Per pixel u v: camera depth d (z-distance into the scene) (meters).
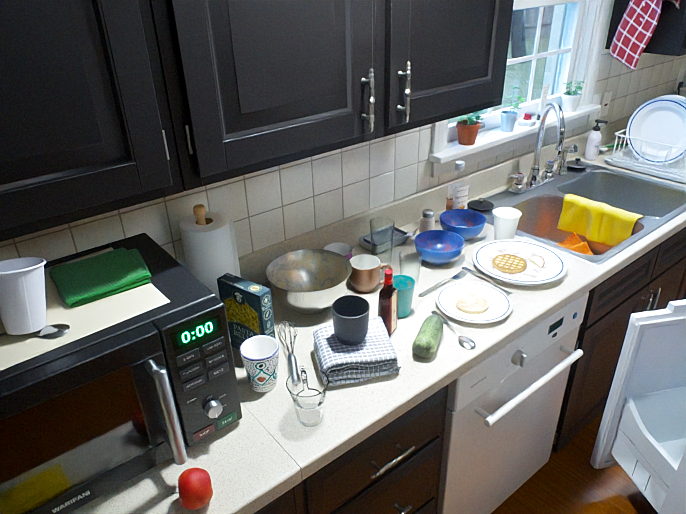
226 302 1.269
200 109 0.956
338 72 1.119
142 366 0.905
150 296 0.988
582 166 2.338
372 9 1.110
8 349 0.862
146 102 0.892
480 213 1.816
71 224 1.204
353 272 1.498
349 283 1.580
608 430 1.818
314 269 1.553
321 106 1.126
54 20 0.772
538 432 1.801
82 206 0.889
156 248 1.155
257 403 1.162
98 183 0.892
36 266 0.860
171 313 0.945
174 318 0.928
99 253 1.141
